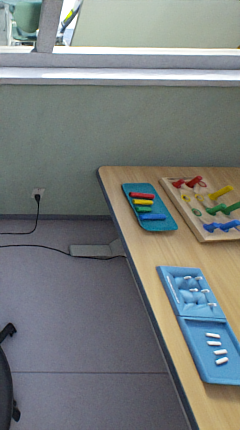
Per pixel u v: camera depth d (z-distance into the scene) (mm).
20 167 965
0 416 599
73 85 616
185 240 660
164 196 768
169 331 511
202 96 644
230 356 476
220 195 710
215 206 678
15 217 1462
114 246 1275
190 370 466
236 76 590
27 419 890
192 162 925
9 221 1486
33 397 932
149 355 1027
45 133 781
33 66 617
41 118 721
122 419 892
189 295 543
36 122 737
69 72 597
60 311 1141
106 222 1488
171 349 489
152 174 836
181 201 724
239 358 473
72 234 1428
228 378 452
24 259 1318
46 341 1058
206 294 545
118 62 605
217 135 784
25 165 952
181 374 462
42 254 1339
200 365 458
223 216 688
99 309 1149
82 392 943
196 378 458
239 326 519
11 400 629
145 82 586
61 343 1053
